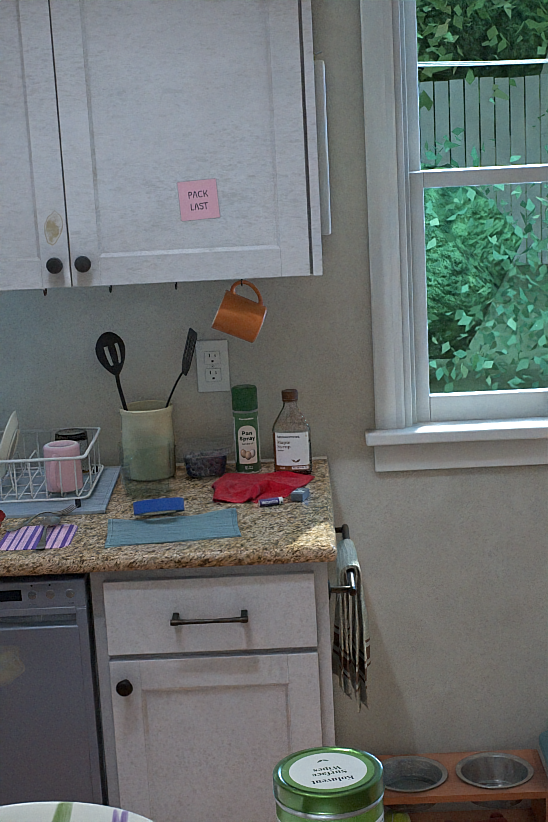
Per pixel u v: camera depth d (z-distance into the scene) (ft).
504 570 10.991
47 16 9.125
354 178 10.370
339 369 10.672
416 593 11.039
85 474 10.420
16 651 8.971
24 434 10.807
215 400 10.733
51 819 4.877
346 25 10.142
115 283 9.485
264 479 10.295
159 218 9.411
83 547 8.966
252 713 9.072
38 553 8.894
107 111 9.268
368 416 10.745
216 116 9.267
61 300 10.586
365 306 10.568
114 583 8.874
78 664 8.984
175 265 9.455
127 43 9.176
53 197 9.369
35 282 9.490
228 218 9.406
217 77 9.214
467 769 10.955
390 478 10.846
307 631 8.926
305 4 9.090
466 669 11.167
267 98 9.238
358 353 10.644
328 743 9.155
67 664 8.985
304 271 9.453
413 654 11.146
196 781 9.177
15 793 9.178
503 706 11.229
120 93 9.243
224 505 9.720
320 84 9.320
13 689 9.025
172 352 10.659
